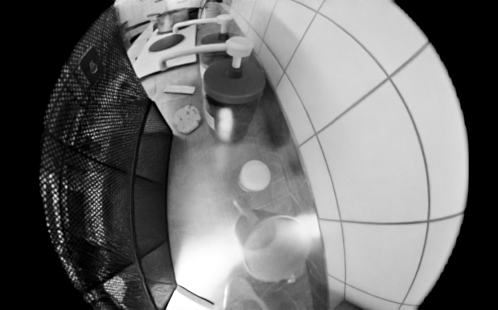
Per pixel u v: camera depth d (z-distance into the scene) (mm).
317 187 231
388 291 56
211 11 567
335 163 179
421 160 53
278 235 301
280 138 315
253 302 240
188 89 332
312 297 264
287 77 230
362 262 127
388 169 96
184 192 279
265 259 280
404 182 76
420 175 55
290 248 299
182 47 292
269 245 291
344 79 120
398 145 79
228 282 246
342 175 169
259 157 337
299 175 272
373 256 109
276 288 263
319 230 232
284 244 299
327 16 82
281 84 257
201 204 282
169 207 262
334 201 192
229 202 297
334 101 150
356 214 148
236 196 303
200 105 336
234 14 356
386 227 97
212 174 303
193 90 334
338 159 171
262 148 344
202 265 246
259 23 233
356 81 106
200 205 281
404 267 51
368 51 69
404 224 71
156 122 205
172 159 288
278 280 270
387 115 84
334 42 103
